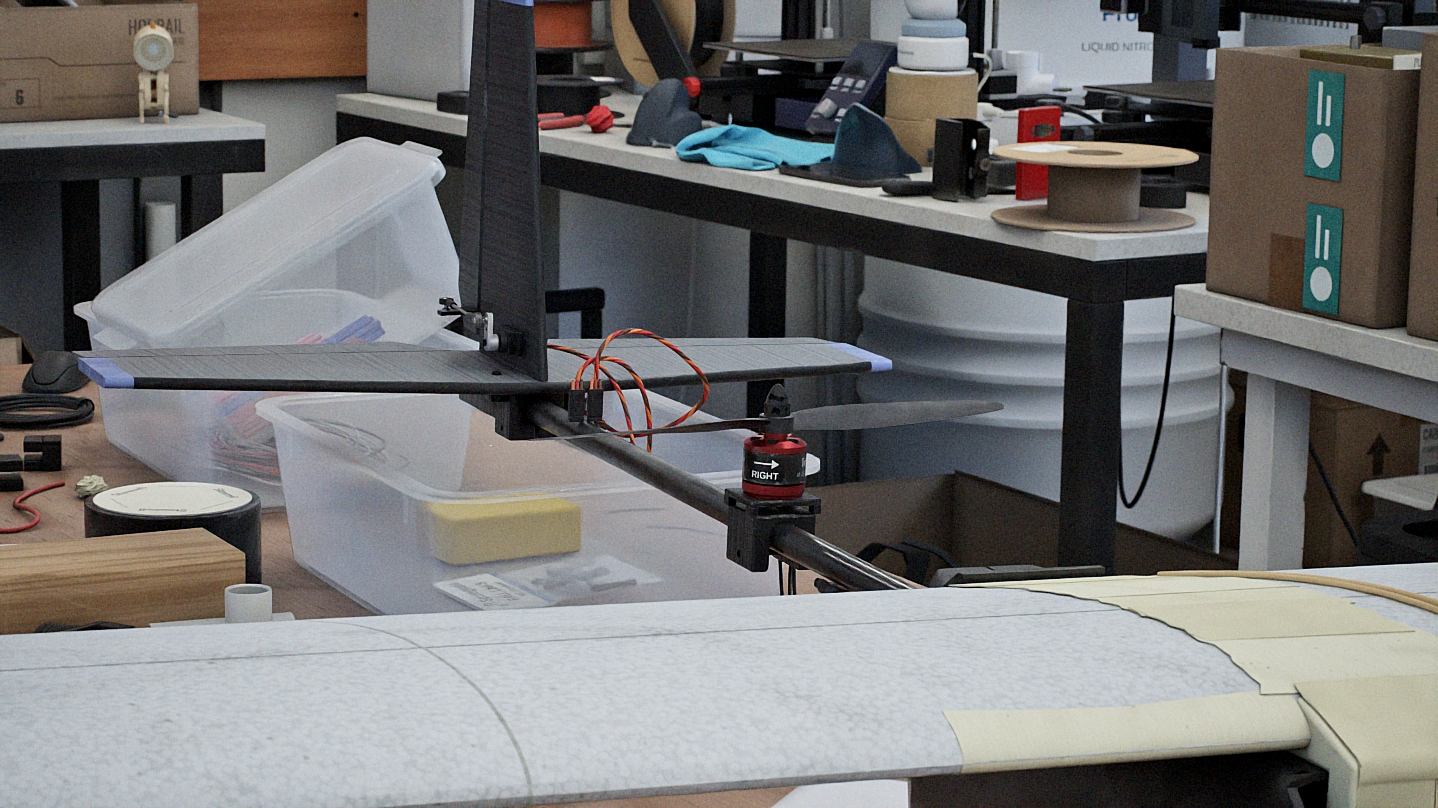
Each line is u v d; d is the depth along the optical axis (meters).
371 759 0.937
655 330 4.977
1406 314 2.695
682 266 4.981
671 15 4.317
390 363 1.794
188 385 1.718
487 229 1.828
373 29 4.469
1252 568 2.930
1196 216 3.366
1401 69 2.654
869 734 0.994
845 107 3.861
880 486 4.008
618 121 4.120
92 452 2.270
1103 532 3.251
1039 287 3.263
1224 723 1.036
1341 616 1.123
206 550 1.795
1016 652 1.059
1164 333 4.690
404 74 4.424
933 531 4.057
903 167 3.672
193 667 0.993
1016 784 1.165
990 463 4.711
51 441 2.205
